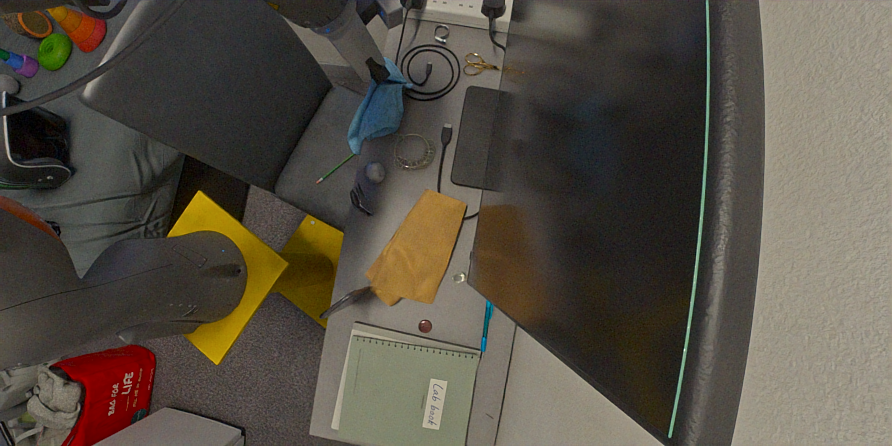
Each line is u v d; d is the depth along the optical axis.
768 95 0.145
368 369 0.489
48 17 0.684
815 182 0.118
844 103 0.107
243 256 0.623
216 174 1.073
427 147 0.528
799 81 0.128
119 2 0.162
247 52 0.565
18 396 1.027
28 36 0.650
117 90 0.402
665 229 0.052
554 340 0.091
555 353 0.091
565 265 0.094
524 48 0.244
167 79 0.461
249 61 0.578
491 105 0.528
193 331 0.605
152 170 0.764
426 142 0.531
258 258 0.623
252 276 0.620
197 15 0.454
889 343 0.083
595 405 0.264
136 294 0.392
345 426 0.482
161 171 0.792
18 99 0.529
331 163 0.803
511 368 0.542
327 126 0.811
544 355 0.405
